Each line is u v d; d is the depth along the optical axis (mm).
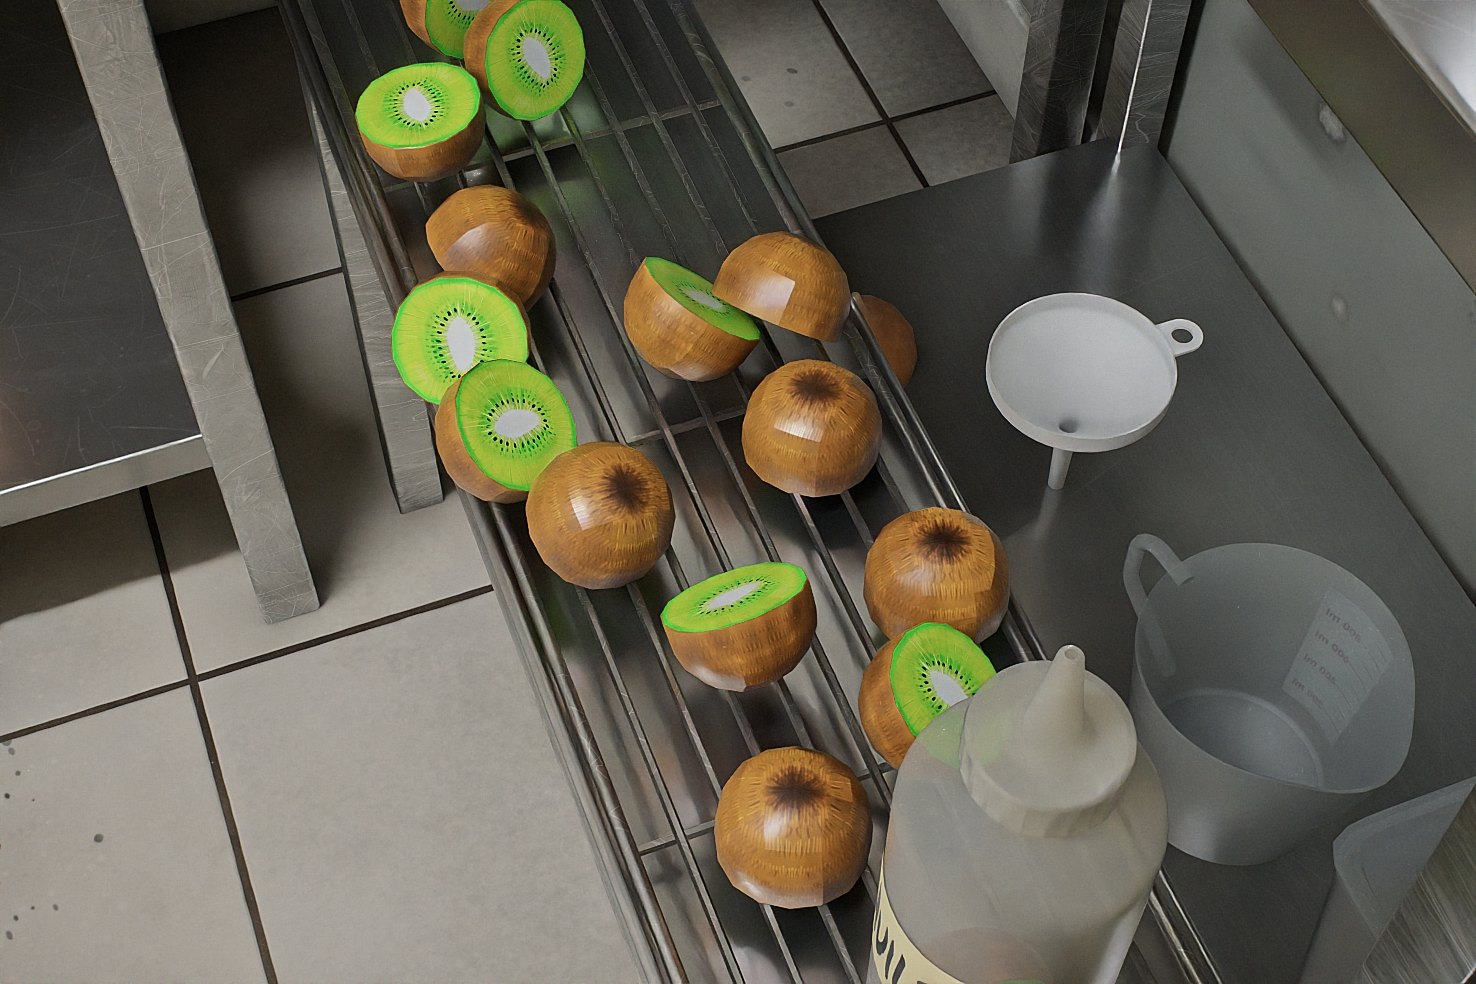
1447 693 1106
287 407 1420
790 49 1629
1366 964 598
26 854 1225
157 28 1631
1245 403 1221
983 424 1211
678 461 823
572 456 773
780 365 852
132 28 926
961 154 1563
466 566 1345
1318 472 1192
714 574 814
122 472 1166
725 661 727
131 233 1258
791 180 1546
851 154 1562
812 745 749
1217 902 1036
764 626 724
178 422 1173
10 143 1302
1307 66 479
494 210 844
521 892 1211
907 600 758
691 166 943
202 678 1295
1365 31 452
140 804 1244
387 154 881
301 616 1322
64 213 1267
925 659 728
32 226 1261
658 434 836
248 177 1547
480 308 815
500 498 790
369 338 1222
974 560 758
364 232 924
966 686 735
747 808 702
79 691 1290
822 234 1299
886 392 843
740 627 722
